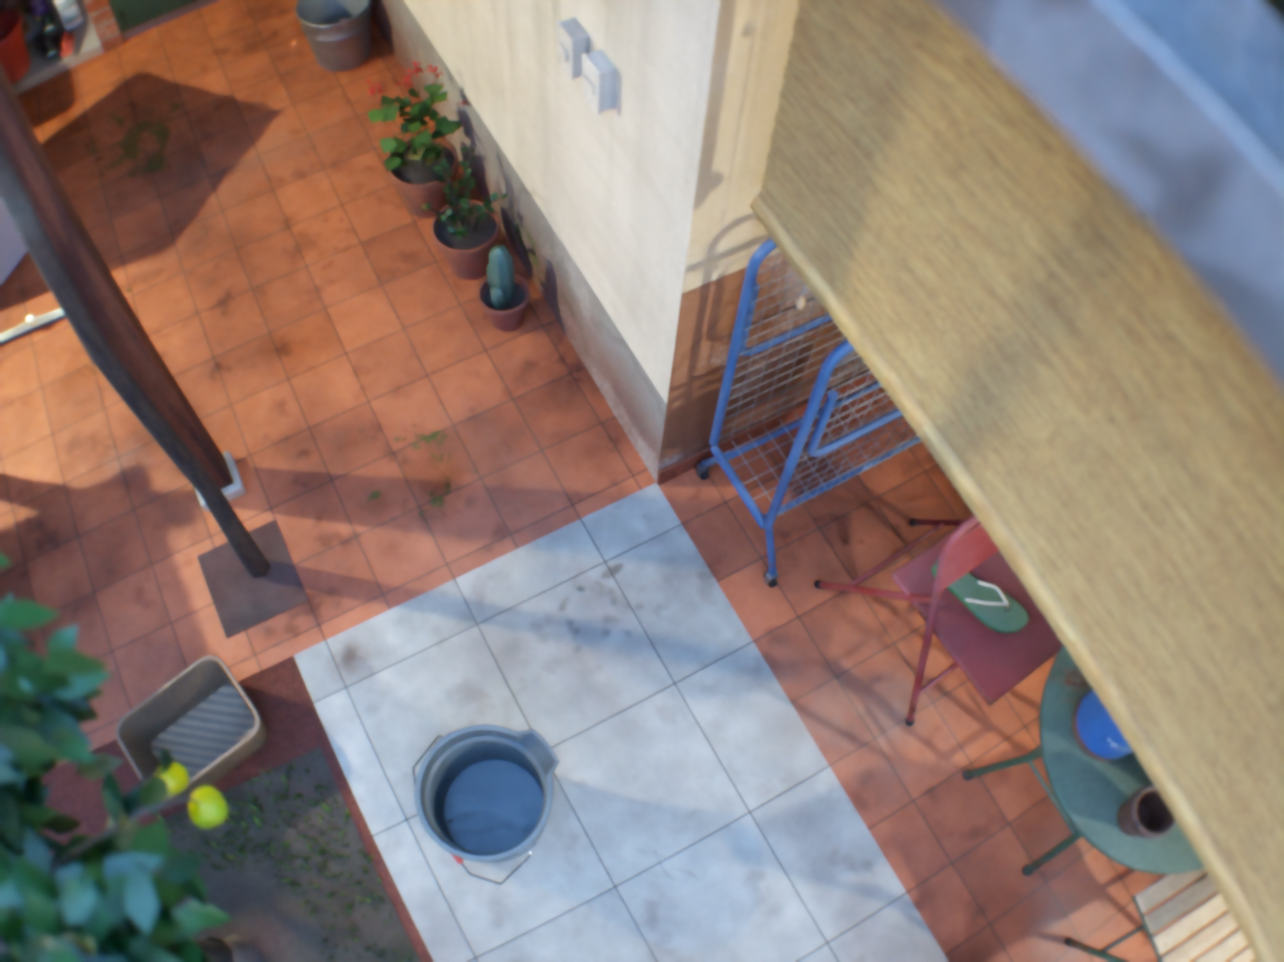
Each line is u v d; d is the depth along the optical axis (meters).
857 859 2.538
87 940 0.852
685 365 2.489
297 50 3.828
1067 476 1.360
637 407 2.862
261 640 2.732
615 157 2.199
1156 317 1.080
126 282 3.271
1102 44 0.461
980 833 2.576
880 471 3.066
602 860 2.515
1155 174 0.470
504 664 2.742
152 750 2.557
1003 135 1.188
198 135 3.598
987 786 2.636
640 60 1.864
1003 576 2.443
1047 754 1.966
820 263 1.744
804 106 1.565
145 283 3.271
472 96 3.044
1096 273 1.144
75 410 3.034
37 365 3.106
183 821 2.484
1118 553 1.318
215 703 2.633
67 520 2.859
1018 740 2.698
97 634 2.704
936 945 2.435
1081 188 1.105
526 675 2.731
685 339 2.379
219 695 2.644
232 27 3.897
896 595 2.462
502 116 2.844
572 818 2.561
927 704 2.739
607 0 1.872
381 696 2.682
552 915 2.443
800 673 2.768
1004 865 2.536
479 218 3.135
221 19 3.923
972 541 2.165
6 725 0.863
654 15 1.727
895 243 1.510
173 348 3.155
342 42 3.617
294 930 2.378
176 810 2.500
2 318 3.188
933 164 1.342
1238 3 0.481
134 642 2.703
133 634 2.713
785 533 2.959
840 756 2.665
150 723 2.527
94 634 2.704
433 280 3.315
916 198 1.411
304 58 3.805
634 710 2.701
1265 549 1.050
